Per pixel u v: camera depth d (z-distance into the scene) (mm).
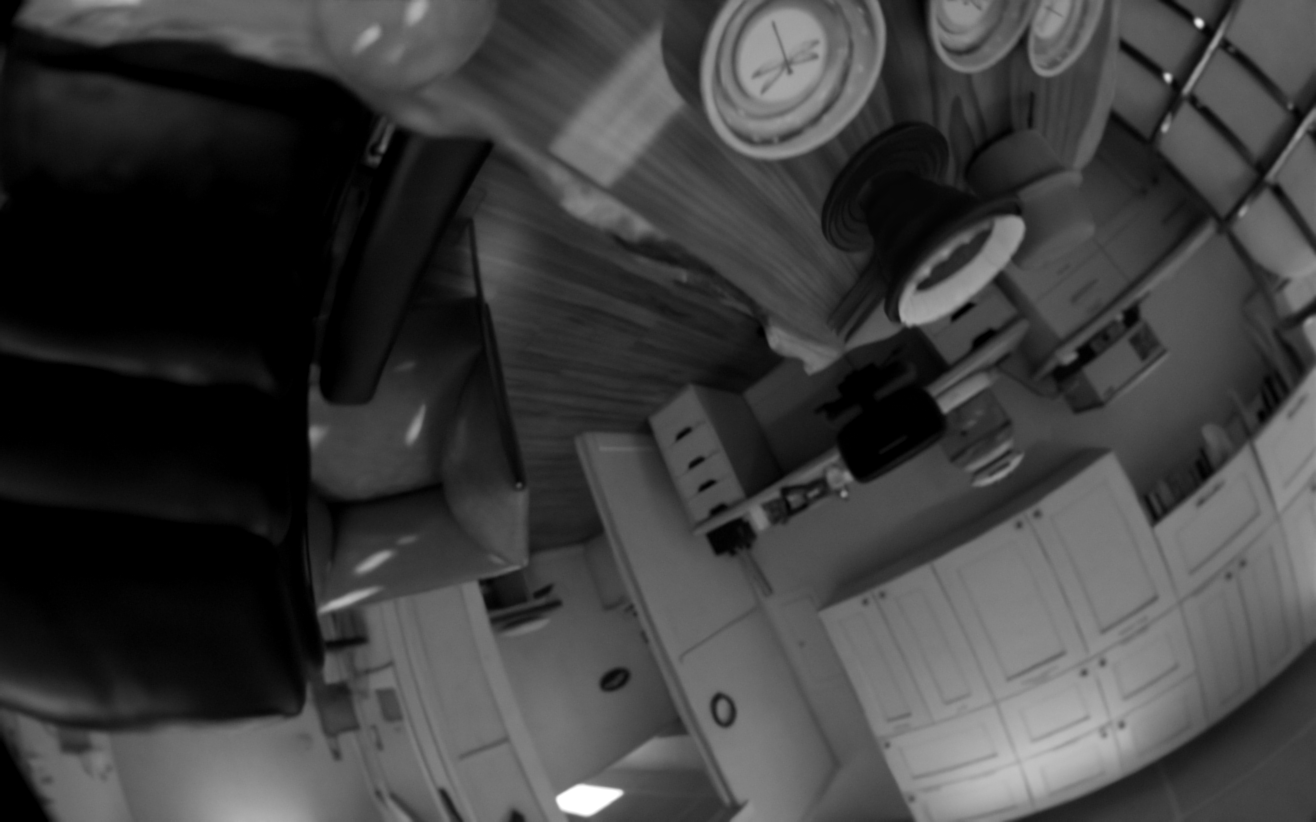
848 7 129
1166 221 838
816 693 2070
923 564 1562
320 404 587
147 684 89
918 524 1914
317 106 236
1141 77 352
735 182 218
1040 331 1301
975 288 271
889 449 1242
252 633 184
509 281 1141
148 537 143
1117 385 1023
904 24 153
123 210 149
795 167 224
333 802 2018
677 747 3688
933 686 1403
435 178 209
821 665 2083
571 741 3168
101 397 128
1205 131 281
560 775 2848
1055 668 1097
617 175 186
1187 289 1112
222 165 208
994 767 1115
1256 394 817
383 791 1810
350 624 1829
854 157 229
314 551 700
